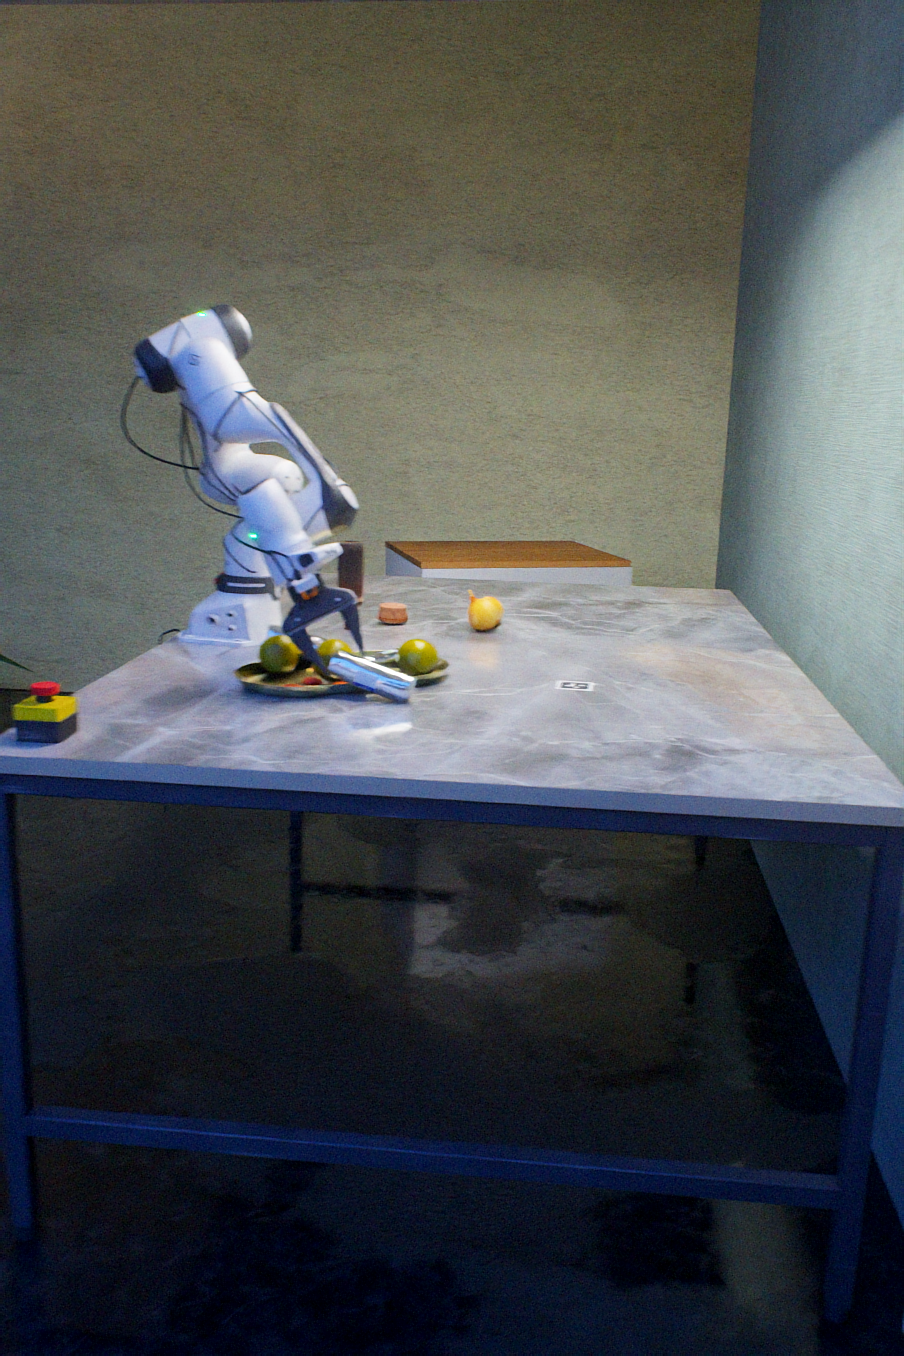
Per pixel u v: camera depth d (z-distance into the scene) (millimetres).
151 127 4605
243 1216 1872
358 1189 1943
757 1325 1676
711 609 2985
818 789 1560
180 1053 2334
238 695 1978
